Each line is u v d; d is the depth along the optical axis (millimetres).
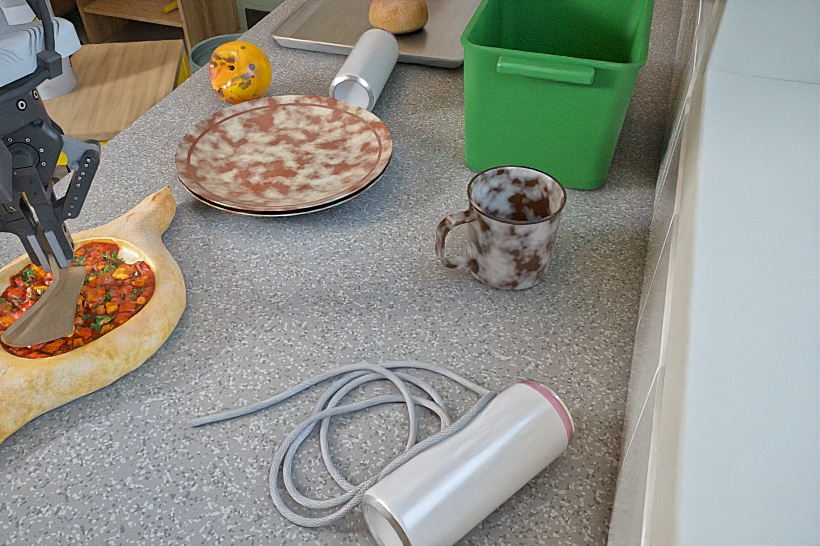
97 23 3113
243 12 3230
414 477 429
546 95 685
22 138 499
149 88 1111
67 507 477
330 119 831
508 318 610
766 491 286
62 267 566
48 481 492
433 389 545
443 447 447
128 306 581
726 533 272
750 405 318
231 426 526
